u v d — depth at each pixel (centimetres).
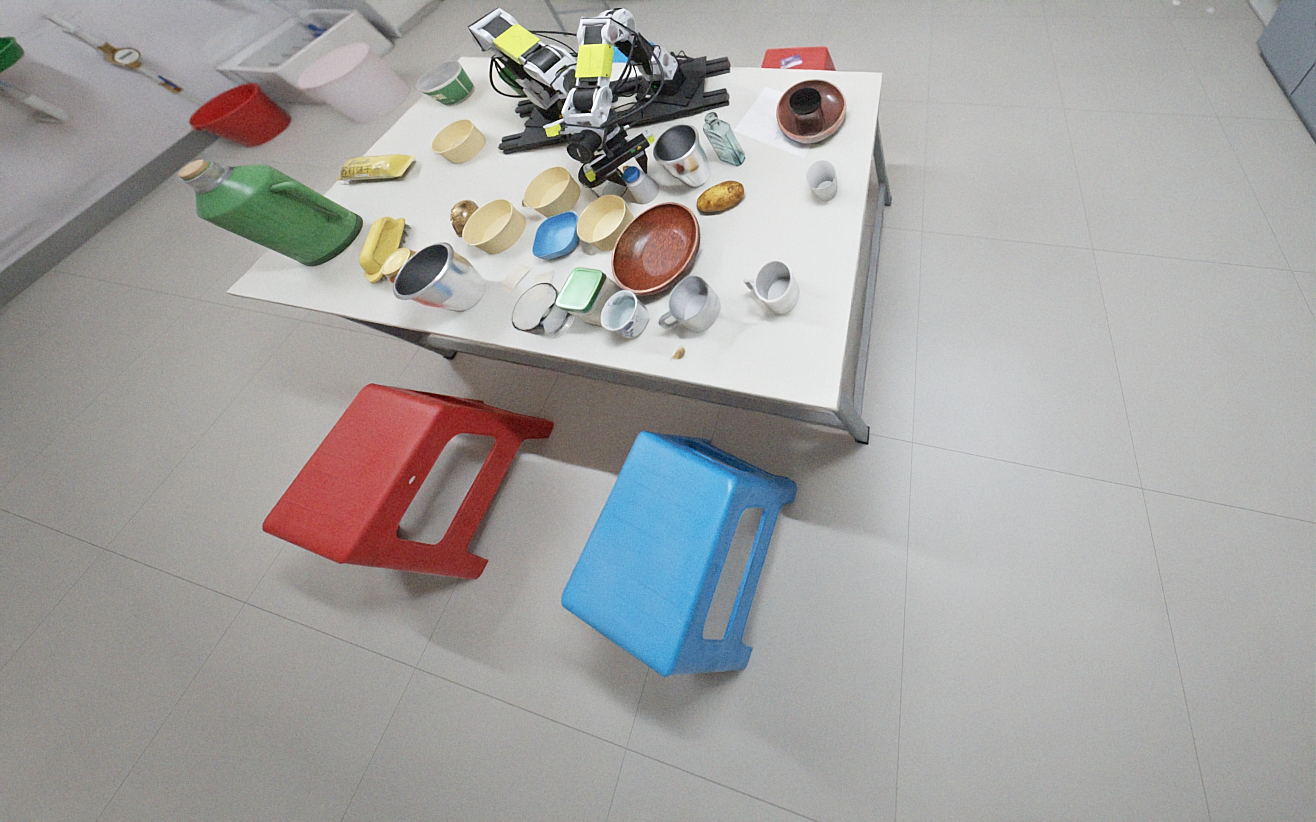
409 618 125.5
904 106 225.3
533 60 116.2
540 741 108.7
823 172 119.1
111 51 233.9
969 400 142.9
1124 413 136.2
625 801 101.7
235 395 171.3
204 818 107.2
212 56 270.6
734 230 115.1
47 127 221.2
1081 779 96.7
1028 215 180.5
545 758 107.0
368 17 311.6
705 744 105.6
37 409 176.9
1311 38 183.7
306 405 165.8
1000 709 103.8
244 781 110.1
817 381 90.9
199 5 265.8
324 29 294.7
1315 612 107.5
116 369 183.8
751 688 110.2
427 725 112.5
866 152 126.1
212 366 179.8
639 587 93.8
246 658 124.1
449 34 318.1
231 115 248.9
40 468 162.6
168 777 112.0
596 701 111.8
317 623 127.1
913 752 101.4
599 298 99.4
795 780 100.9
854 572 121.0
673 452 108.2
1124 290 158.4
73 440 167.6
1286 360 139.9
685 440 125.4
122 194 241.1
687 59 147.4
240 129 254.3
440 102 158.5
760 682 110.6
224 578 136.0
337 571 133.9
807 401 88.9
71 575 141.0
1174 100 208.3
